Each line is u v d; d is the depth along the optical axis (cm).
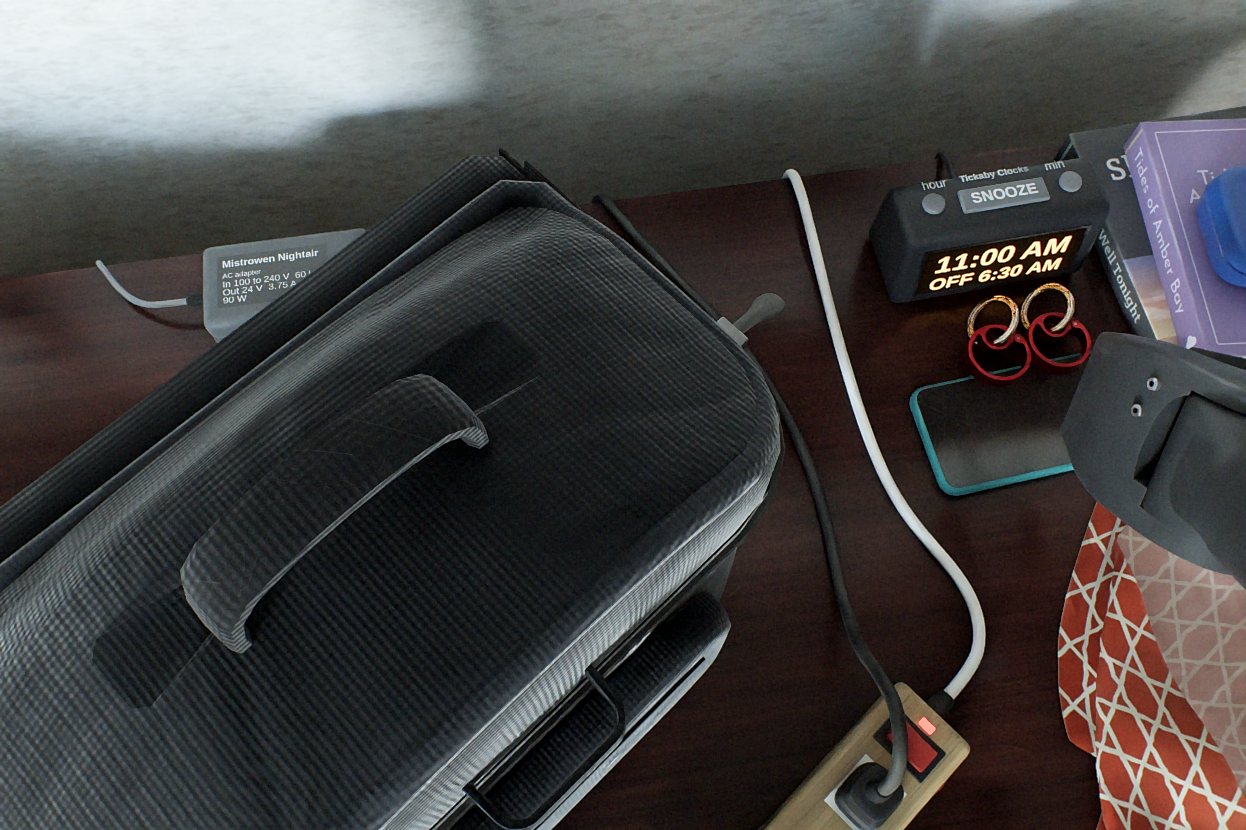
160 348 70.8
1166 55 87.3
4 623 39.3
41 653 36.1
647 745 61.7
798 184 75.2
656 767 61.2
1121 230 72.7
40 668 35.9
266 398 39.7
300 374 40.0
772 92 83.5
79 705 35.4
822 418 69.6
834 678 63.3
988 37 81.7
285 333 48.0
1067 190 68.5
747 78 81.5
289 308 48.4
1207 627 64.6
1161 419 50.5
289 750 33.5
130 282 72.6
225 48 70.3
